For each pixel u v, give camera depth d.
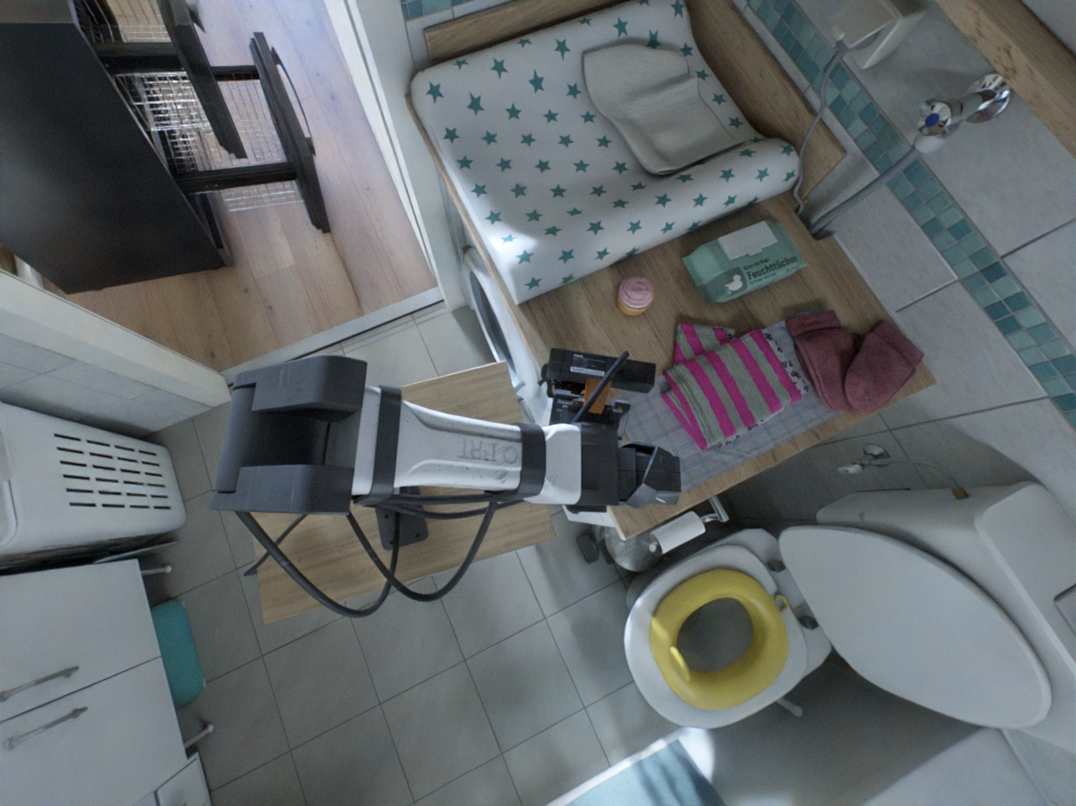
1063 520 0.612
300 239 1.741
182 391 1.391
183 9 1.006
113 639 1.111
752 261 0.695
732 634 1.180
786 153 0.715
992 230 0.567
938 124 0.506
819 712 1.118
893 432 0.823
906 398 0.772
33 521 0.971
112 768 0.984
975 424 0.684
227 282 1.686
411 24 0.716
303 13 2.029
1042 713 0.618
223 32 1.987
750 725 1.186
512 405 0.694
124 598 1.188
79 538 1.108
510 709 1.362
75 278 1.462
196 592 1.416
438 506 0.652
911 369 0.682
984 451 0.688
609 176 0.746
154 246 1.476
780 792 0.951
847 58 0.639
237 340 1.629
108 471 1.229
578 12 0.796
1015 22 0.368
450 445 0.275
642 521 0.636
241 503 0.243
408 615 1.419
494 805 1.300
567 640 1.415
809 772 0.965
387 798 1.296
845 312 0.730
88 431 1.220
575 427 0.351
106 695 1.038
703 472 0.656
